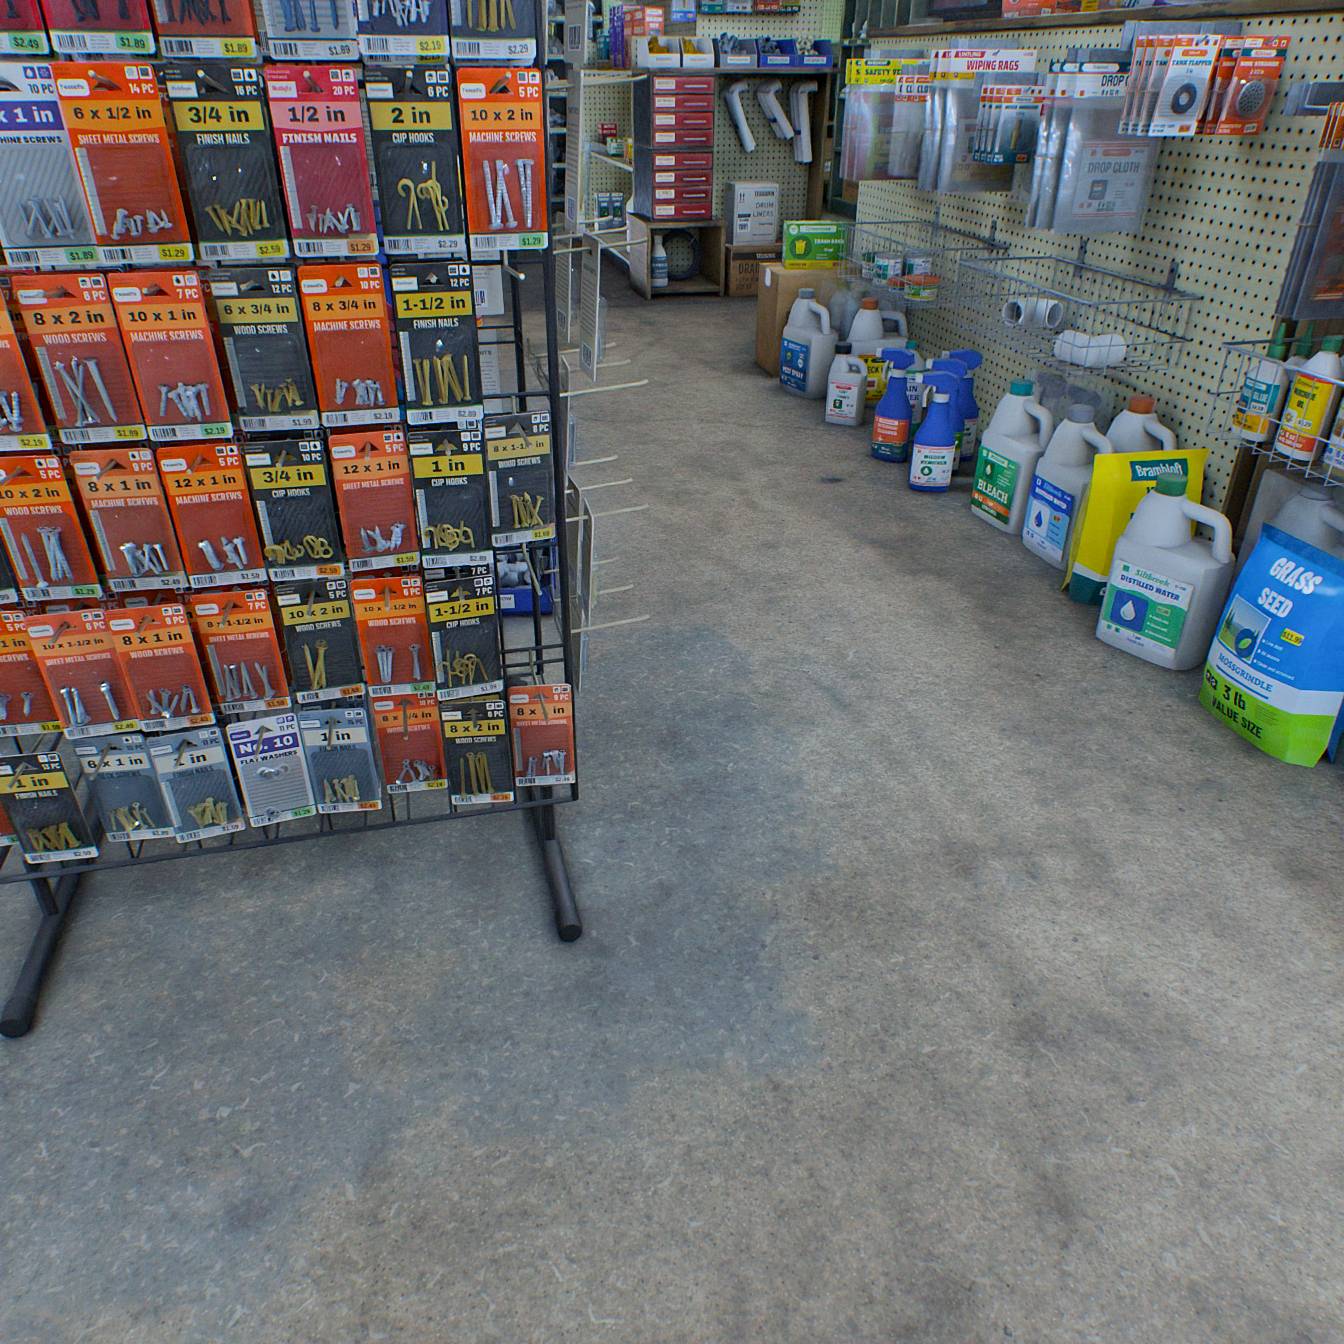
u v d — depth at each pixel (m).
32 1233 0.866
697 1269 0.842
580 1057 1.022
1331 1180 0.912
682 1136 0.947
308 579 1.818
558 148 6.960
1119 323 2.145
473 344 0.862
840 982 1.107
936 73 2.274
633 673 1.672
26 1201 0.890
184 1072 1.005
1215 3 1.790
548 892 1.227
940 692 1.625
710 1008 1.076
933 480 2.378
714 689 1.630
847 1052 1.029
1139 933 1.172
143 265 1.549
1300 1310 0.816
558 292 1.183
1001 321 2.568
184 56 0.742
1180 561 1.620
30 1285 0.829
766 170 4.571
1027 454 2.095
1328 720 1.429
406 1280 0.833
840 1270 0.842
